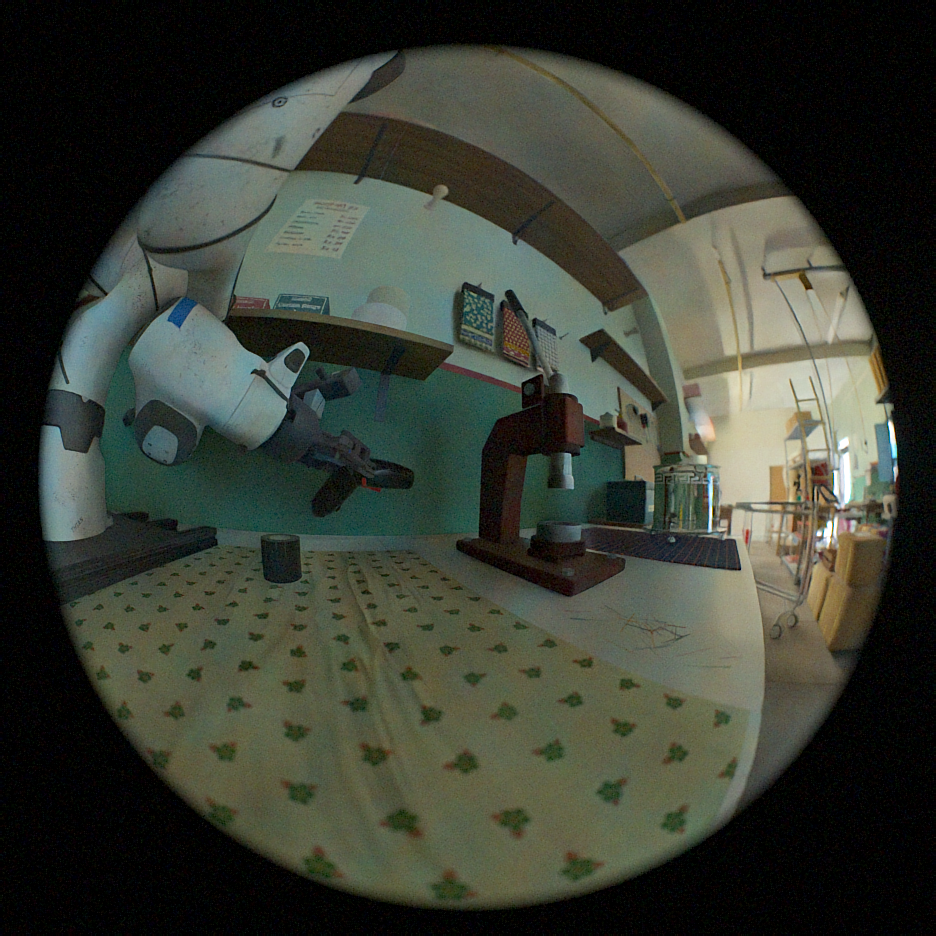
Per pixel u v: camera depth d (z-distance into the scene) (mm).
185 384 96
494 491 454
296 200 339
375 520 549
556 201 601
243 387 146
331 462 282
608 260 893
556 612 207
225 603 127
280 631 125
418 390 612
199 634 75
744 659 61
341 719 69
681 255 1070
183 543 165
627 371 1224
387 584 263
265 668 83
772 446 2884
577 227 730
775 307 764
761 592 1050
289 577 212
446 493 647
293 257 398
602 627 168
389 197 527
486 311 688
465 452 680
